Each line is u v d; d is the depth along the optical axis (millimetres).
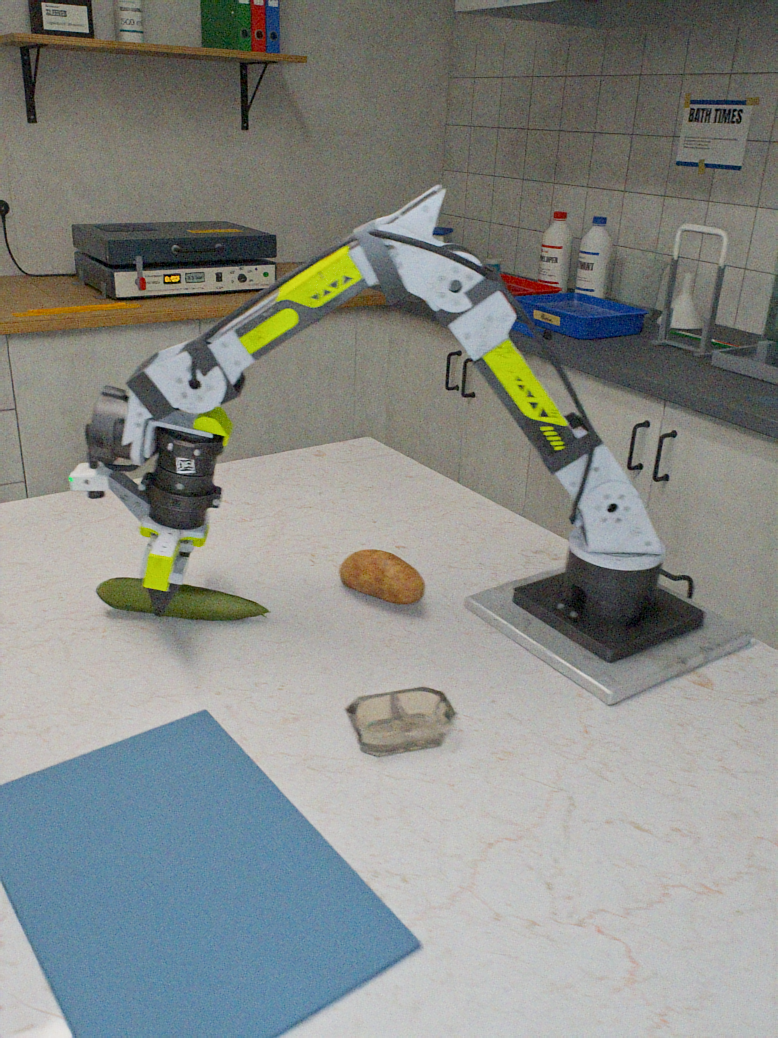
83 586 988
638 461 1951
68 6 2331
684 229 2029
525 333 2164
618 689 823
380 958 561
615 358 1994
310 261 756
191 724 766
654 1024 533
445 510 1221
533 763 746
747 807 708
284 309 783
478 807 695
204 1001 529
